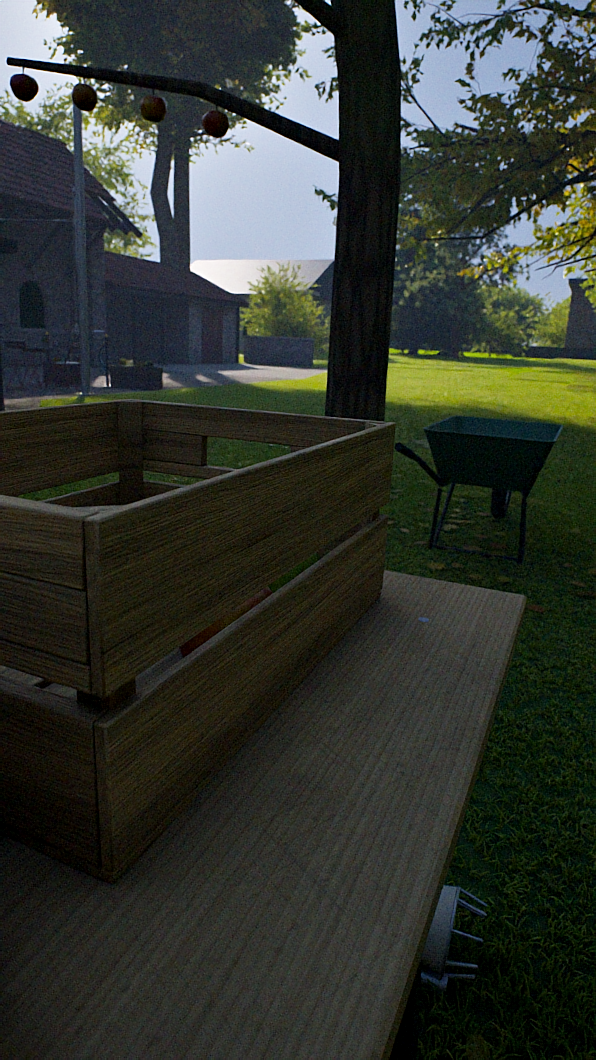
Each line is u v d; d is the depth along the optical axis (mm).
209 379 16421
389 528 3675
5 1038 221
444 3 8642
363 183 1806
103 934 264
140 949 258
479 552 3274
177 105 25833
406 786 364
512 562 3189
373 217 1827
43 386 12329
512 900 1215
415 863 309
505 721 1818
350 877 299
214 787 357
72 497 644
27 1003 234
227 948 261
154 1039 224
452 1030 971
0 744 297
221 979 247
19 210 17863
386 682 478
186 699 322
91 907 277
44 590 262
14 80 1784
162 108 1814
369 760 386
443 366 31090
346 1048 224
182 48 25442
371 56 1710
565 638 2350
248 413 644
